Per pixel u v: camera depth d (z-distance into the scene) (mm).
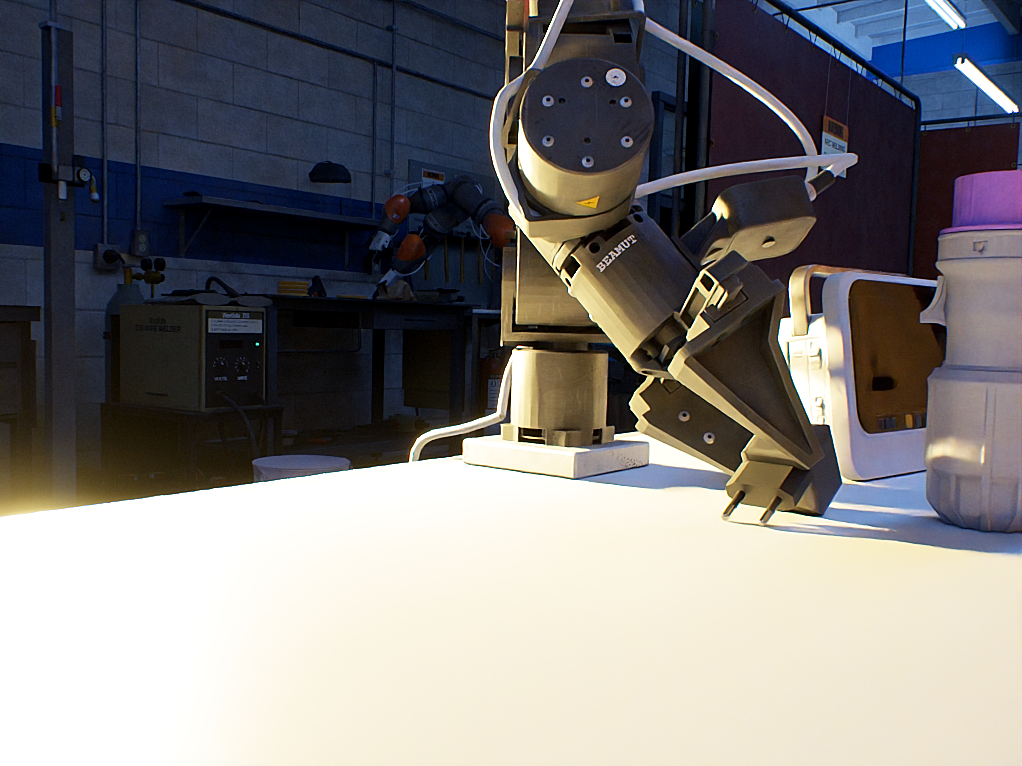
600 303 505
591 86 456
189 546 385
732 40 2792
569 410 603
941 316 476
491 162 6383
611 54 526
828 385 598
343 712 226
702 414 539
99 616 293
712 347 464
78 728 214
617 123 450
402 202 5092
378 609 307
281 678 247
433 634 284
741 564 379
